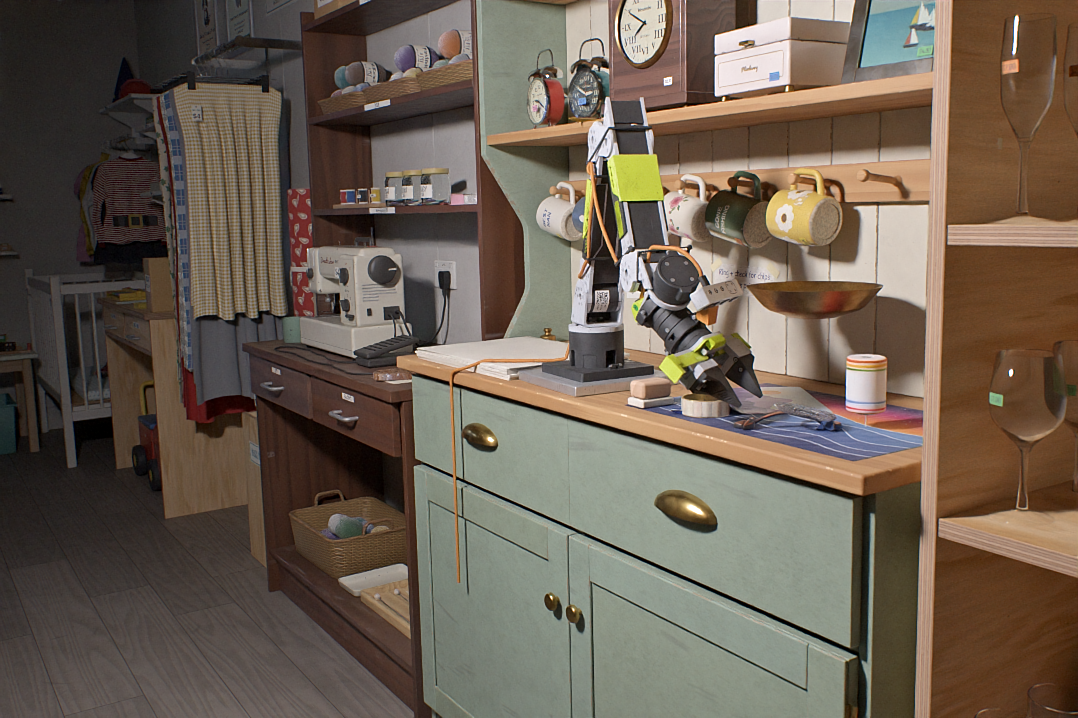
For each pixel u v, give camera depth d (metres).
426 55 2.612
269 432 3.093
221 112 3.463
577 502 1.631
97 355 4.806
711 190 1.838
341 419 2.350
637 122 1.529
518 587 1.819
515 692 1.867
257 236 3.562
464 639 2.022
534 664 1.798
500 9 2.116
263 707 2.416
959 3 1.046
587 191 1.624
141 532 3.780
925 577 1.137
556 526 1.703
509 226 2.278
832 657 1.196
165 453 3.916
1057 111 1.161
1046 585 1.255
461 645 2.036
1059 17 1.144
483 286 2.258
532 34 2.164
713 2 1.673
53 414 5.665
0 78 5.365
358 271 2.577
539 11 2.167
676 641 1.452
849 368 1.325
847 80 1.383
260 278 3.580
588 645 1.634
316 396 2.576
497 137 2.093
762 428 1.354
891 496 1.167
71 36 5.527
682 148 1.927
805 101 1.400
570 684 1.695
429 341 2.805
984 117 1.089
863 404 1.316
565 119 2.232
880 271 1.572
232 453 4.059
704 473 1.364
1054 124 1.161
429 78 2.415
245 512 4.002
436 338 2.932
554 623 1.715
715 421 1.404
